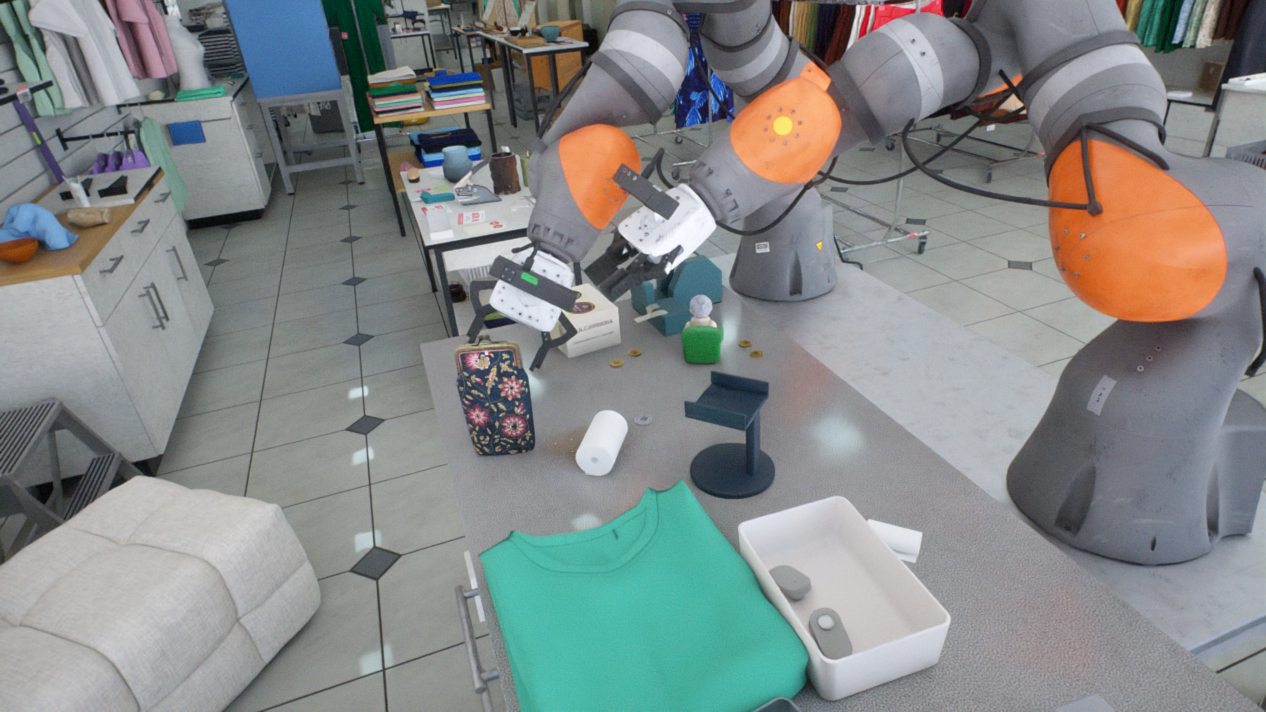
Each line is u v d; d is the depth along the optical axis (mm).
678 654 689
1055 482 914
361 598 2042
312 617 1993
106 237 2506
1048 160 878
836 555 811
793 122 931
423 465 2569
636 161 1102
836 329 1442
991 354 1318
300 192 5954
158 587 1575
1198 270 722
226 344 3537
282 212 5478
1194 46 5283
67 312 2281
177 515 1780
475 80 4588
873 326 1442
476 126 7907
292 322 3712
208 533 1717
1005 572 778
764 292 1574
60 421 2274
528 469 990
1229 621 792
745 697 630
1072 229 785
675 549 807
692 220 941
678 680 668
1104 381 855
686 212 949
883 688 667
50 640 1478
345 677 1816
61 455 2453
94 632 1482
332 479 2532
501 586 753
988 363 1292
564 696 638
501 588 750
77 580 1607
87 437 2322
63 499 2406
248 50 5367
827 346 1384
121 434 2493
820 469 949
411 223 5037
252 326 3701
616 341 1286
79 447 2463
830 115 940
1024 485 961
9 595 1585
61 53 3121
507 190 3243
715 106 5358
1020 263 3758
